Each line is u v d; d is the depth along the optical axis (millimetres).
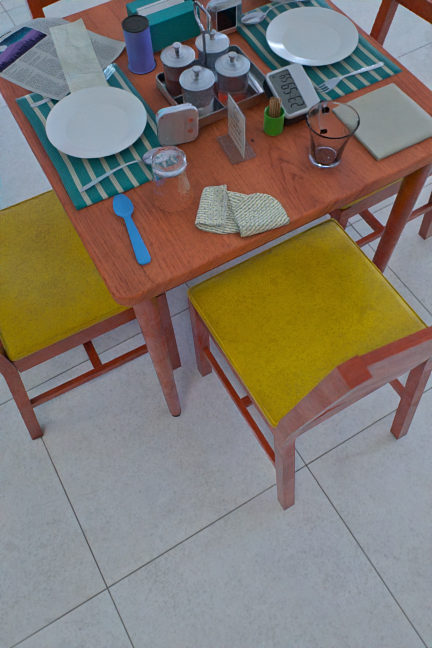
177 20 1122
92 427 1548
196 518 1425
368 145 1004
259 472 1477
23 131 1055
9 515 1441
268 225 914
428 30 2336
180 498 1450
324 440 1513
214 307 1199
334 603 1325
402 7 2415
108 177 988
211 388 1594
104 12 1224
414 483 1453
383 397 1568
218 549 1389
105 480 1478
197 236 925
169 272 892
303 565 1366
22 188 1976
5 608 1338
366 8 2418
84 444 1526
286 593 1338
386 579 1346
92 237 930
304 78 1027
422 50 2276
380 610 1315
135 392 1595
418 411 1545
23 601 1345
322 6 1208
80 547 1400
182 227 935
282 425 1008
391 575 1350
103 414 1566
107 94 1068
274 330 1169
